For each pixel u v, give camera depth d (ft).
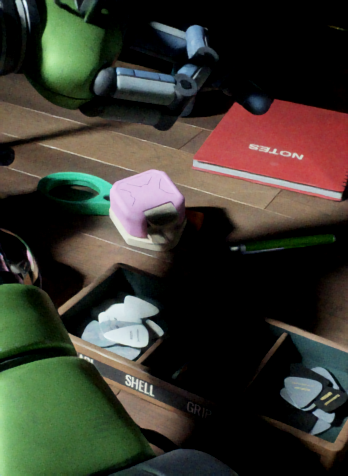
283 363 1.852
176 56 1.831
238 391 1.677
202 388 1.719
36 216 2.353
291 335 1.861
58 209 2.374
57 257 2.178
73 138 2.833
